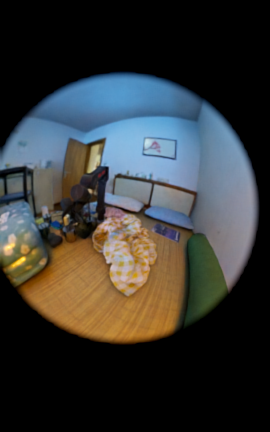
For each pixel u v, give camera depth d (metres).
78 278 0.222
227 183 0.289
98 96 0.489
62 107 0.497
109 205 1.196
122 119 1.285
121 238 0.408
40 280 0.125
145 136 1.245
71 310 0.085
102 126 1.611
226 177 0.293
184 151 0.990
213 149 0.410
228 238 0.215
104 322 0.077
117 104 0.753
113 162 1.734
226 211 0.298
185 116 0.607
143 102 0.629
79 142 1.669
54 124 0.915
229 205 0.267
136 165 1.511
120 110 0.944
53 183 1.776
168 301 0.148
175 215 0.839
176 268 0.312
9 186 0.481
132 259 0.277
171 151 1.098
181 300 0.133
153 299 0.170
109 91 0.396
